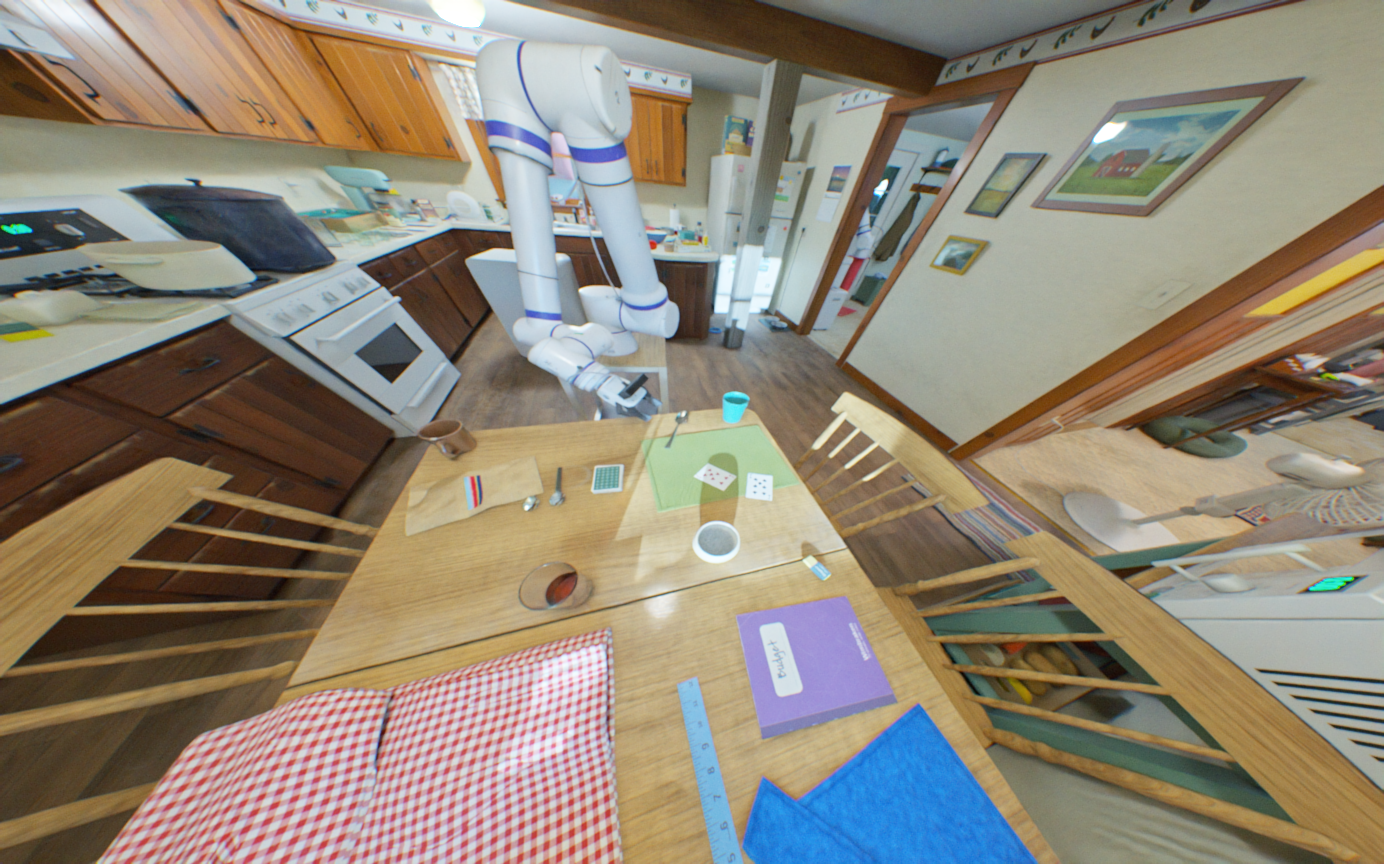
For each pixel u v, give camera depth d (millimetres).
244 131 1346
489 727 355
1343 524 969
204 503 816
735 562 566
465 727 353
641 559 554
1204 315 982
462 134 2349
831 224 2532
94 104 944
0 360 620
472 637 441
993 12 1153
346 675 398
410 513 577
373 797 316
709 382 2336
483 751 337
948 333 1785
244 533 539
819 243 2719
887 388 2294
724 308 3600
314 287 1189
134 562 430
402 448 1538
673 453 775
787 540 612
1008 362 1529
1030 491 1712
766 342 3065
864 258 3532
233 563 850
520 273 688
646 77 2146
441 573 505
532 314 739
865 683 438
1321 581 375
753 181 1803
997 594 1049
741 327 2703
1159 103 981
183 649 438
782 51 1379
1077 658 915
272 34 1563
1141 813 532
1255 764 356
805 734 393
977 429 1732
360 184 1997
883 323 2217
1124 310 1147
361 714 348
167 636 893
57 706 342
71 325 745
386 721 363
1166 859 457
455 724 354
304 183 1908
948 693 649
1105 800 573
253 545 899
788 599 523
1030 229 1357
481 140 2389
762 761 371
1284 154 832
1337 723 348
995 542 1413
